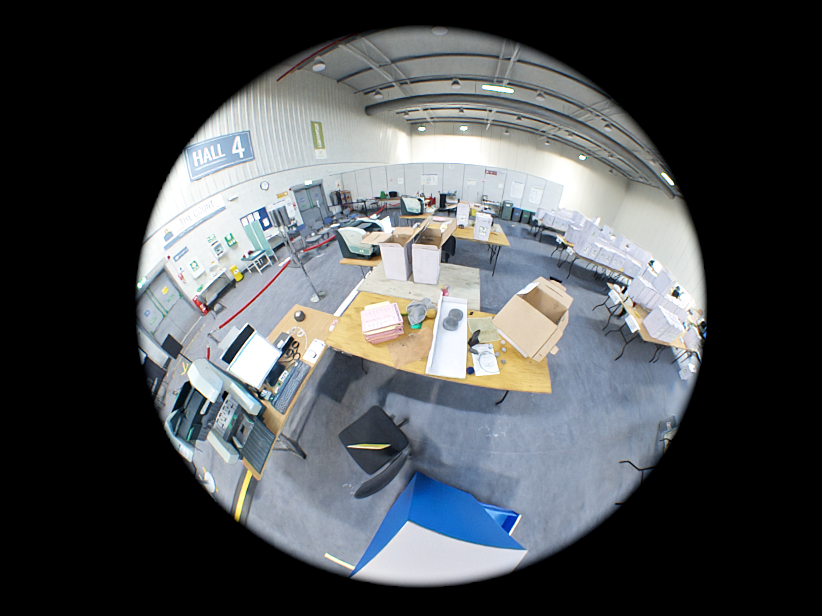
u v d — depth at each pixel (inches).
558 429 43.60
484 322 51.39
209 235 84.73
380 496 32.06
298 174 180.91
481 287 111.58
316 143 177.39
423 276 64.09
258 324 87.78
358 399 59.69
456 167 229.32
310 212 245.74
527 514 20.62
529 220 251.80
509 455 40.93
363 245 77.65
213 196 69.83
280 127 99.46
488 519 15.02
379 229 83.74
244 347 28.05
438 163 231.15
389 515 21.59
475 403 58.08
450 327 47.25
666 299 39.05
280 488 24.76
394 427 39.62
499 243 99.38
